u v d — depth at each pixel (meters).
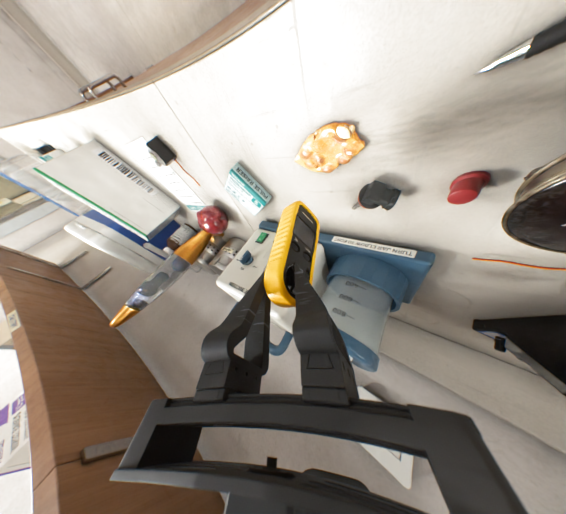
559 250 0.173
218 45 0.233
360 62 0.181
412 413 0.073
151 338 0.848
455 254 0.279
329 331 0.090
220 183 0.442
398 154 0.213
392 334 0.515
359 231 0.327
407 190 0.237
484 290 0.310
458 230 0.250
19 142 1.241
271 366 0.594
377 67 0.178
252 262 0.384
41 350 0.597
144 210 0.669
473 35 0.153
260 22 0.200
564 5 0.139
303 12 0.180
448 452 0.066
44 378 0.515
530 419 0.401
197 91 0.289
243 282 0.361
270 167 0.317
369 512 0.062
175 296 0.954
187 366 0.706
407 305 0.447
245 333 0.127
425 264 0.278
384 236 0.309
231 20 0.708
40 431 0.426
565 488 0.381
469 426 0.069
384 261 0.312
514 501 0.061
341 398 0.081
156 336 0.844
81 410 0.477
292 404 0.088
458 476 0.064
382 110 0.194
